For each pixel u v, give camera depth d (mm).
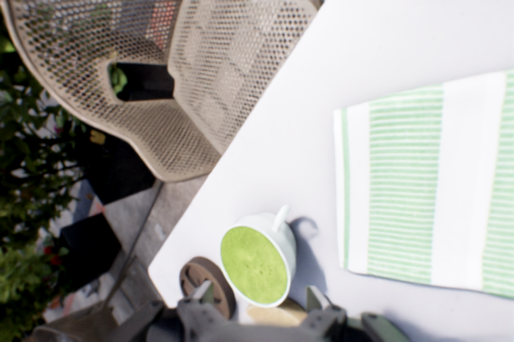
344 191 219
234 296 387
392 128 193
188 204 1547
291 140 259
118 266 2519
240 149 302
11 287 1614
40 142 977
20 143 842
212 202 359
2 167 821
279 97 254
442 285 196
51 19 497
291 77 241
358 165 209
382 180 207
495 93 156
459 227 189
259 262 246
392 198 207
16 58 706
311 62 226
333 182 246
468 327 212
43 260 1729
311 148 249
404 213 206
